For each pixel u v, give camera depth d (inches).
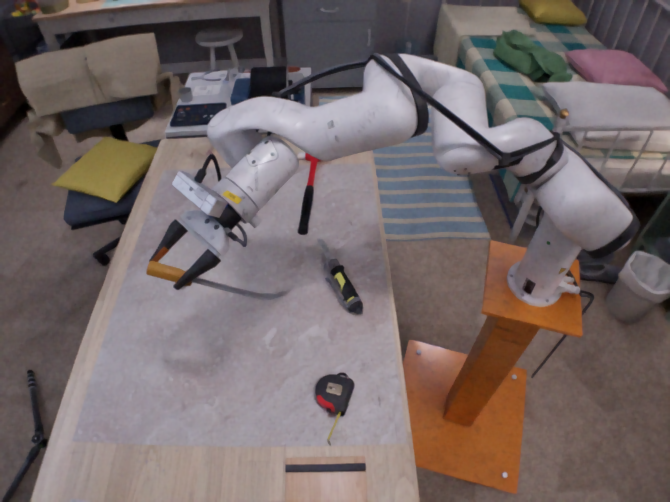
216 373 33.83
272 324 36.75
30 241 85.30
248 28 122.66
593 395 61.40
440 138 23.94
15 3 101.04
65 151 106.31
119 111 70.68
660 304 71.59
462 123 21.47
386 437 30.27
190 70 131.76
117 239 78.78
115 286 39.75
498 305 36.06
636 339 67.26
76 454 29.49
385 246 42.34
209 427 30.96
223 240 24.73
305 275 40.16
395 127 22.87
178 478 28.56
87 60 63.13
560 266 32.60
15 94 110.70
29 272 79.75
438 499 53.18
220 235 24.83
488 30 101.28
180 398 32.45
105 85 66.75
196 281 25.47
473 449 56.80
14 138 111.98
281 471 28.89
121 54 63.80
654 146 67.06
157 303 38.37
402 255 80.68
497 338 41.76
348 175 49.55
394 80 23.09
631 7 91.11
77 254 82.59
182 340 35.84
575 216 24.07
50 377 65.19
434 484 54.45
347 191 47.73
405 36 122.28
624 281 65.58
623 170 67.98
